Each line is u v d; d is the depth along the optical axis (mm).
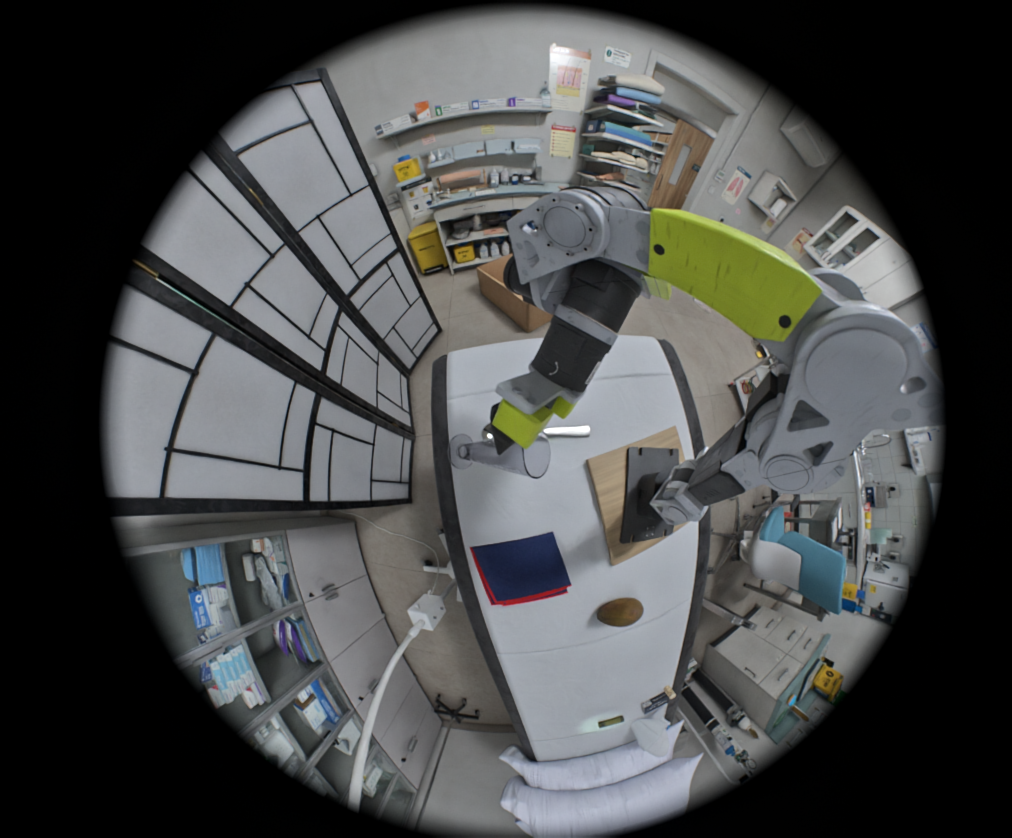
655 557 327
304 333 369
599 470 366
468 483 378
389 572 1039
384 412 938
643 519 331
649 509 292
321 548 665
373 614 787
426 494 1198
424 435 1289
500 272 1475
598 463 369
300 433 390
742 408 1312
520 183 966
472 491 374
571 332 147
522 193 868
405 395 1279
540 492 372
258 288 150
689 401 417
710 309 1649
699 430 401
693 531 334
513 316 1435
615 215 59
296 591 354
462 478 380
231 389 137
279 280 211
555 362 170
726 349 1489
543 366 178
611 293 131
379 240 535
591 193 56
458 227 1356
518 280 173
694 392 1347
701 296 60
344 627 493
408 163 497
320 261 349
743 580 841
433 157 548
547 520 359
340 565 757
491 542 350
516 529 356
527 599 313
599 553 339
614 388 418
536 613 305
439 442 405
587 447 390
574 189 57
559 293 164
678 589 294
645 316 1527
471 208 944
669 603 285
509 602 311
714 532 964
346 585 716
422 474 1228
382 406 943
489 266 1350
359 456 727
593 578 325
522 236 104
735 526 931
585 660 252
